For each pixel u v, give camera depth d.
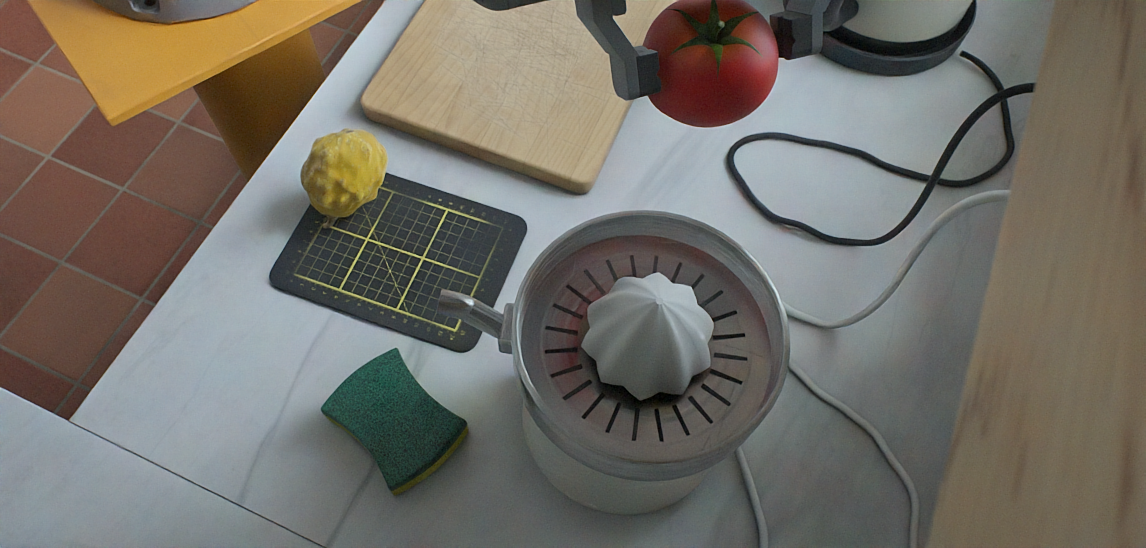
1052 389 0.076
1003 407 0.085
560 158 0.684
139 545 0.554
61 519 0.561
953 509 0.086
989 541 0.076
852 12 0.714
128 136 1.805
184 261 1.669
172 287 0.642
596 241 0.499
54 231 1.692
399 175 0.696
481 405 0.606
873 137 0.728
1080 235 0.083
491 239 0.667
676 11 0.337
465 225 0.672
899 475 0.588
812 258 0.670
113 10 0.739
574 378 0.461
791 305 0.651
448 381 0.614
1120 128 0.085
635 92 0.325
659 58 0.332
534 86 0.718
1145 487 0.057
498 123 0.699
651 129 0.725
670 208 0.688
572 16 0.756
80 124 1.816
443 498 0.574
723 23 0.324
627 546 0.563
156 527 0.560
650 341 0.421
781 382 0.437
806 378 0.617
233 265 0.653
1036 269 0.091
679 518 0.573
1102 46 0.099
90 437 0.587
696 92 0.329
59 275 1.647
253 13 0.749
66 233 1.691
